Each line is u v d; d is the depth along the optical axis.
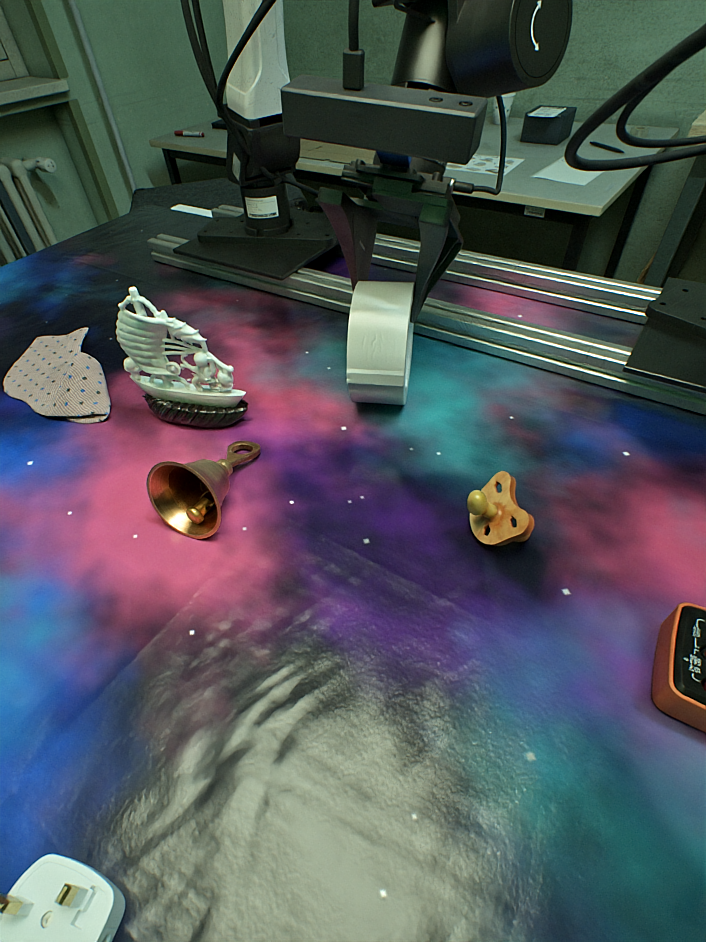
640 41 1.488
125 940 0.225
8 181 1.729
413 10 0.330
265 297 0.643
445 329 0.538
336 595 0.338
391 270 0.674
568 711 0.278
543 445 0.424
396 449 0.432
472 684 0.292
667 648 0.277
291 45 2.114
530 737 0.270
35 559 0.375
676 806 0.245
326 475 0.416
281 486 0.411
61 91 1.714
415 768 0.264
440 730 0.276
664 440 0.419
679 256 1.673
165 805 0.259
